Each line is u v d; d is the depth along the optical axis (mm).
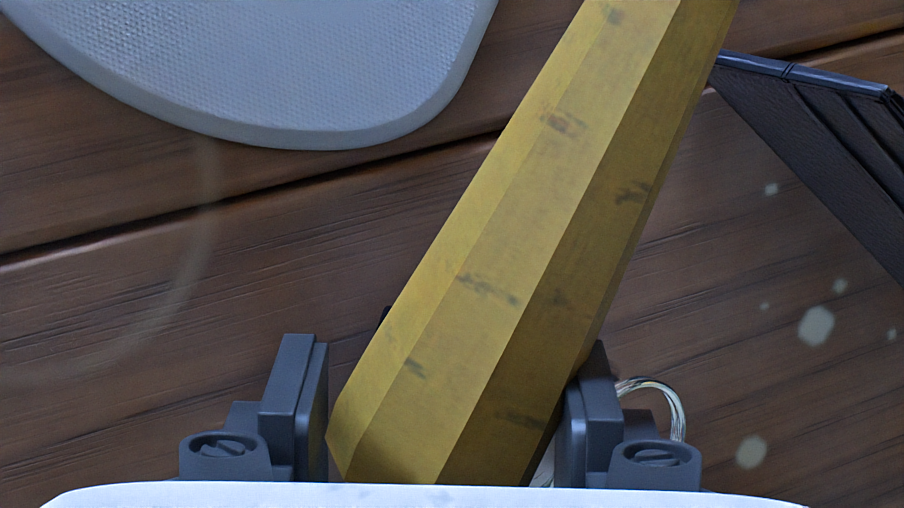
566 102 243
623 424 231
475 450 245
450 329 245
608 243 244
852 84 326
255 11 341
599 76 242
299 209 352
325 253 355
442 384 245
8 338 332
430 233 363
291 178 352
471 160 365
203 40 337
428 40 356
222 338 348
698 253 389
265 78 343
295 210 351
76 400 338
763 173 394
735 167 391
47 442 337
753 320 397
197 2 336
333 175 359
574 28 249
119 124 335
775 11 390
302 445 235
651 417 255
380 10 351
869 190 363
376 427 248
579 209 242
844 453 412
